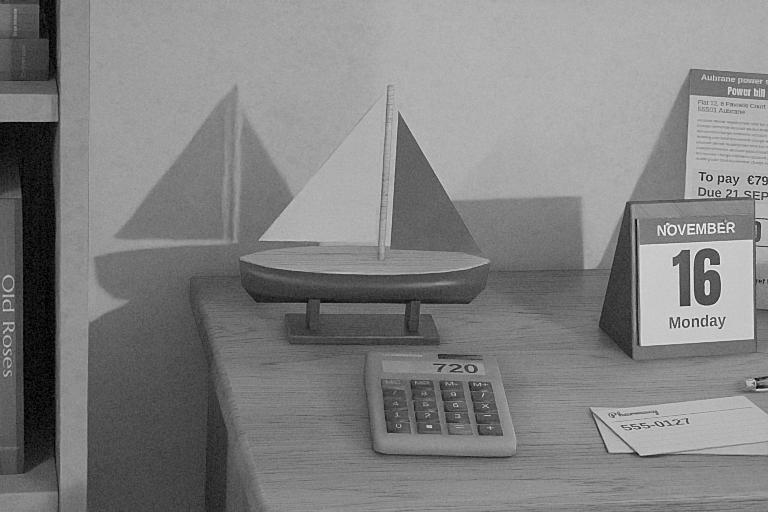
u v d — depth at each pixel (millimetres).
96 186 1657
